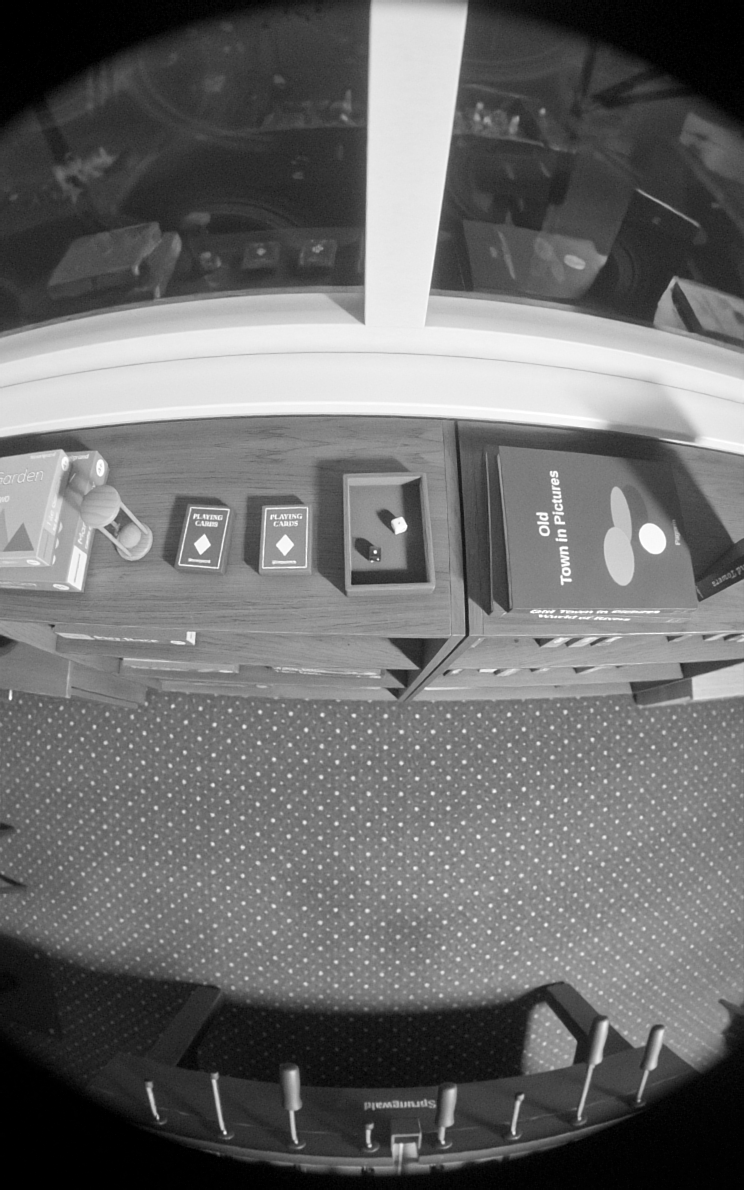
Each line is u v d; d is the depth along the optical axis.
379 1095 0.757
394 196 0.440
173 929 1.425
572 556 0.639
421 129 0.354
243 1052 1.272
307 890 1.495
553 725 1.672
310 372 0.686
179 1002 1.328
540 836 1.558
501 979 1.393
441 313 0.657
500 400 0.679
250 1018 1.326
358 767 1.624
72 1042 1.202
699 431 0.683
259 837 1.545
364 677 1.280
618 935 1.431
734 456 0.760
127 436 0.739
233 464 0.724
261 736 1.646
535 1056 1.272
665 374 0.684
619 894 1.483
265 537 0.671
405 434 0.743
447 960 1.421
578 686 1.625
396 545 0.684
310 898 1.487
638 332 0.668
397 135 0.363
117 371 0.690
